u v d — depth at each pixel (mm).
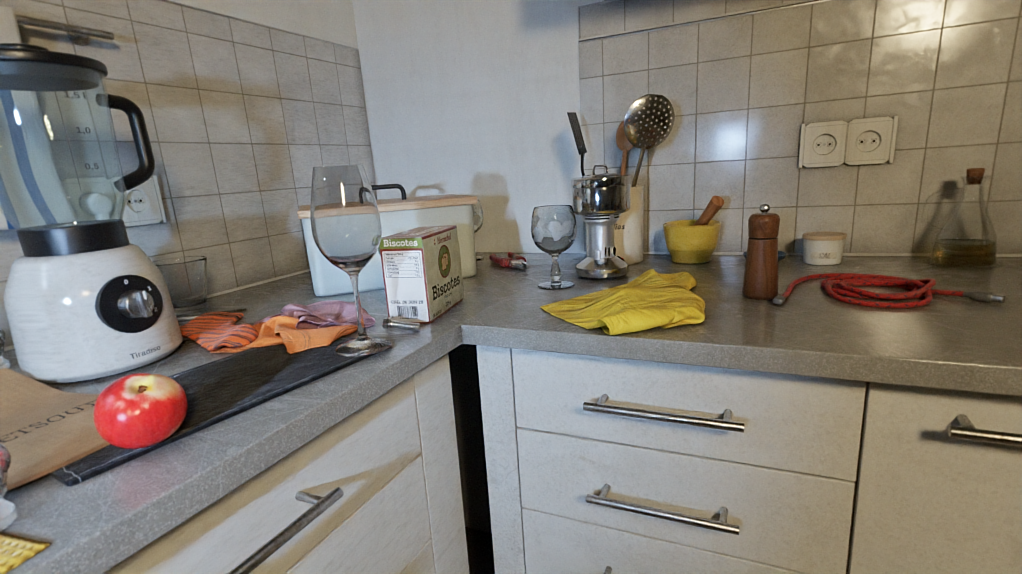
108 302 628
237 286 1135
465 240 1083
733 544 726
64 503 392
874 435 619
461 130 1376
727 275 975
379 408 679
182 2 1011
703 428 703
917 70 963
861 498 643
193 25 1024
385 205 1008
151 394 445
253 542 516
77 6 855
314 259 994
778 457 671
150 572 428
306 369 621
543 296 909
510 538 894
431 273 787
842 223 1068
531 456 831
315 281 1008
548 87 1254
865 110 1008
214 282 1087
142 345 662
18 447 467
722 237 1168
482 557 1582
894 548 642
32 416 533
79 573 348
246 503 506
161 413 444
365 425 656
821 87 1027
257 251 1176
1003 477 578
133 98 934
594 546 824
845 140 1025
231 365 652
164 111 983
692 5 1082
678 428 717
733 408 680
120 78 915
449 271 855
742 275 968
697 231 1062
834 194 1062
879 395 607
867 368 569
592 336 693
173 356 716
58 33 834
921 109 974
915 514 623
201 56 1041
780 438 665
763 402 662
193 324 828
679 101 1136
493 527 904
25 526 369
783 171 1088
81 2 860
